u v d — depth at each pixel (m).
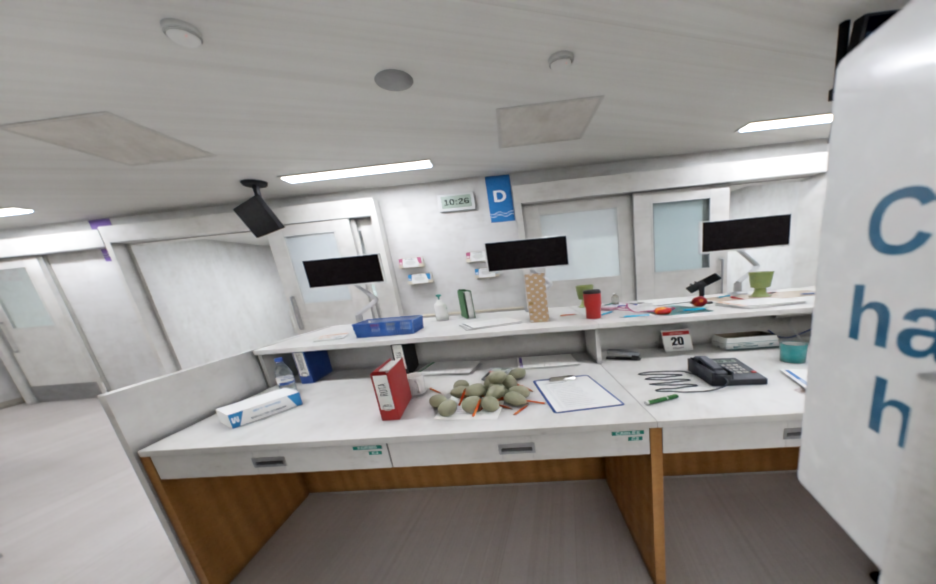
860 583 1.027
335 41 1.273
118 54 1.240
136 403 1.042
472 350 1.729
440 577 1.177
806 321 1.613
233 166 2.403
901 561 0.151
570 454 0.960
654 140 2.647
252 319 5.957
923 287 0.155
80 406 3.681
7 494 1.989
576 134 2.379
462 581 1.154
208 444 1.015
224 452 1.012
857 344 0.198
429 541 1.343
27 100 1.458
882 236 0.176
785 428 0.909
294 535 1.444
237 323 5.623
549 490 1.586
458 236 3.356
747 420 0.895
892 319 0.173
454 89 1.672
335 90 1.589
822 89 2.032
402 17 1.187
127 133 1.808
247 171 2.524
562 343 1.697
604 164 3.125
